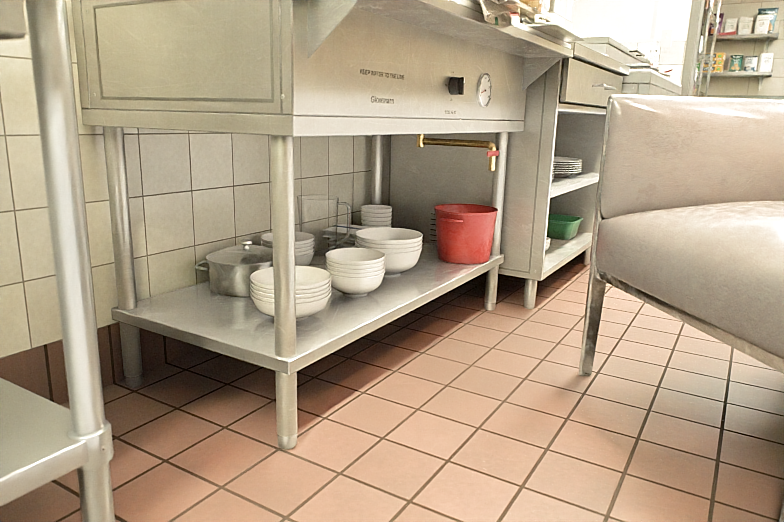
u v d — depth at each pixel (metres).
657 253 1.243
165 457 1.156
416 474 1.124
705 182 1.379
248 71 1.026
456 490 1.079
